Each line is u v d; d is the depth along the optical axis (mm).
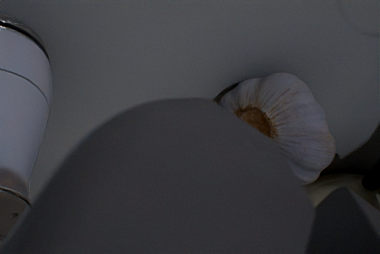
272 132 267
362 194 335
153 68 281
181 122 58
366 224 75
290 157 263
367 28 290
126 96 291
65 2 244
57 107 287
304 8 273
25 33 240
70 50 263
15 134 208
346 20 284
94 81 279
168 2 255
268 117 268
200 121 64
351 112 336
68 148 310
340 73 310
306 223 53
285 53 291
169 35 268
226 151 59
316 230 87
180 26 266
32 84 225
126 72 279
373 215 80
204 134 60
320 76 309
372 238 71
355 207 81
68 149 310
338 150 360
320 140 263
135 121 50
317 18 279
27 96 220
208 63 286
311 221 55
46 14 247
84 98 286
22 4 241
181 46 274
